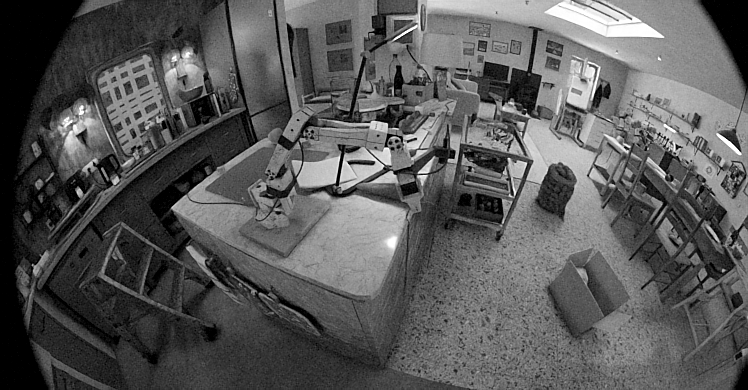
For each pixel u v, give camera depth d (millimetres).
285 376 859
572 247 1439
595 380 693
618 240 1459
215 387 731
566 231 1576
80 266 429
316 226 453
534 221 1675
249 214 487
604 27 1660
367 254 398
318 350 981
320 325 602
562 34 2972
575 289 949
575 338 915
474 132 3210
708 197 911
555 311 1070
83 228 457
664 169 1968
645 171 1317
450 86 2805
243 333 1001
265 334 1016
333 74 3707
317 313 505
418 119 948
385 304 537
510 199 1246
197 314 1035
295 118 283
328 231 442
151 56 793
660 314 815
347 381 872
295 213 462
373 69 3868
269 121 2027
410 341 1029
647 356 646
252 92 1667
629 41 1344
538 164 2487
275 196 379
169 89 1163
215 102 1361
